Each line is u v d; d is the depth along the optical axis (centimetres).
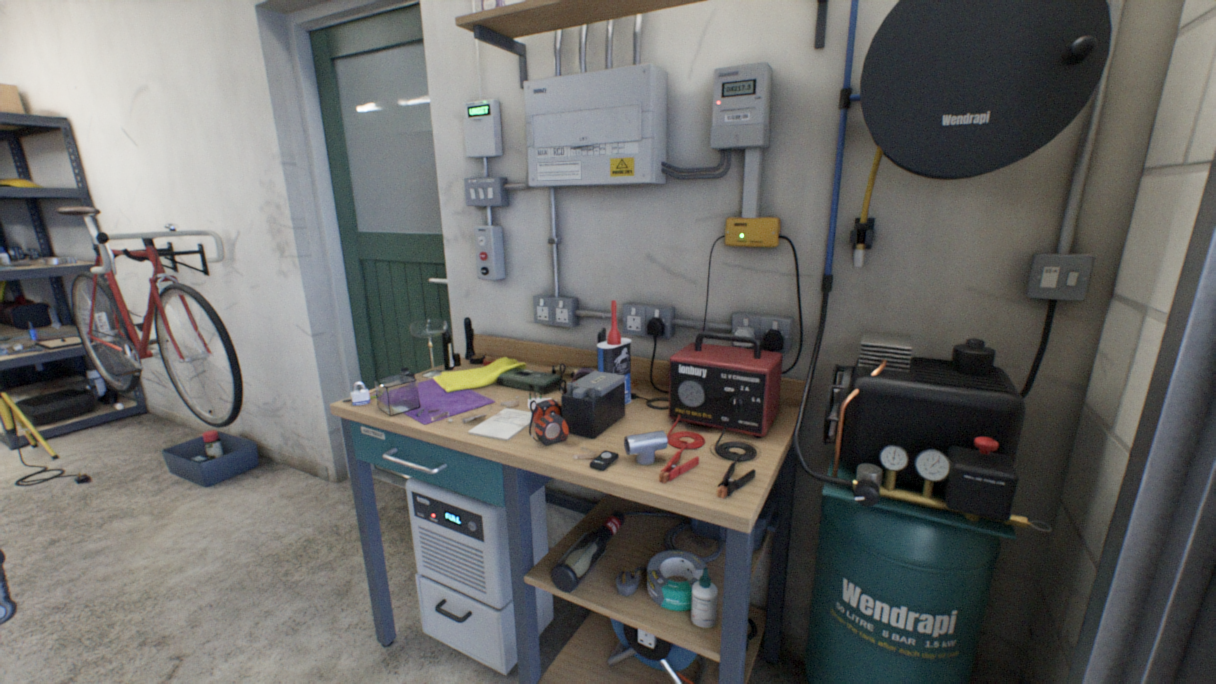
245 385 267.5
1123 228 95.6
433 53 160.4
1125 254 94.9
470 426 119.7
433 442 117.5
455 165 166.9
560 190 150.6
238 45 204.3
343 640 158.1
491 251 161.6
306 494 238.8
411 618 166.4
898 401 93.6
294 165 213.6
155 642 157.8
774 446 108.8
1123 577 63.2
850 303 120.8
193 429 309.1
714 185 129.2
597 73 126.2
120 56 248.2
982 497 82.8
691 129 128.6
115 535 209.7
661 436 101.4
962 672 97.8
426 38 160.3
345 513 223.8
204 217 247.1
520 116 151.0
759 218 122.8
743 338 114.7
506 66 149.2
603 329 141.8
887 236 114.0
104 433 305.3
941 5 85.7
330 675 146.2
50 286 367.5
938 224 109.0
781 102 117.6
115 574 187.3
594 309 154.9
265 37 198.7
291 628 162.7
